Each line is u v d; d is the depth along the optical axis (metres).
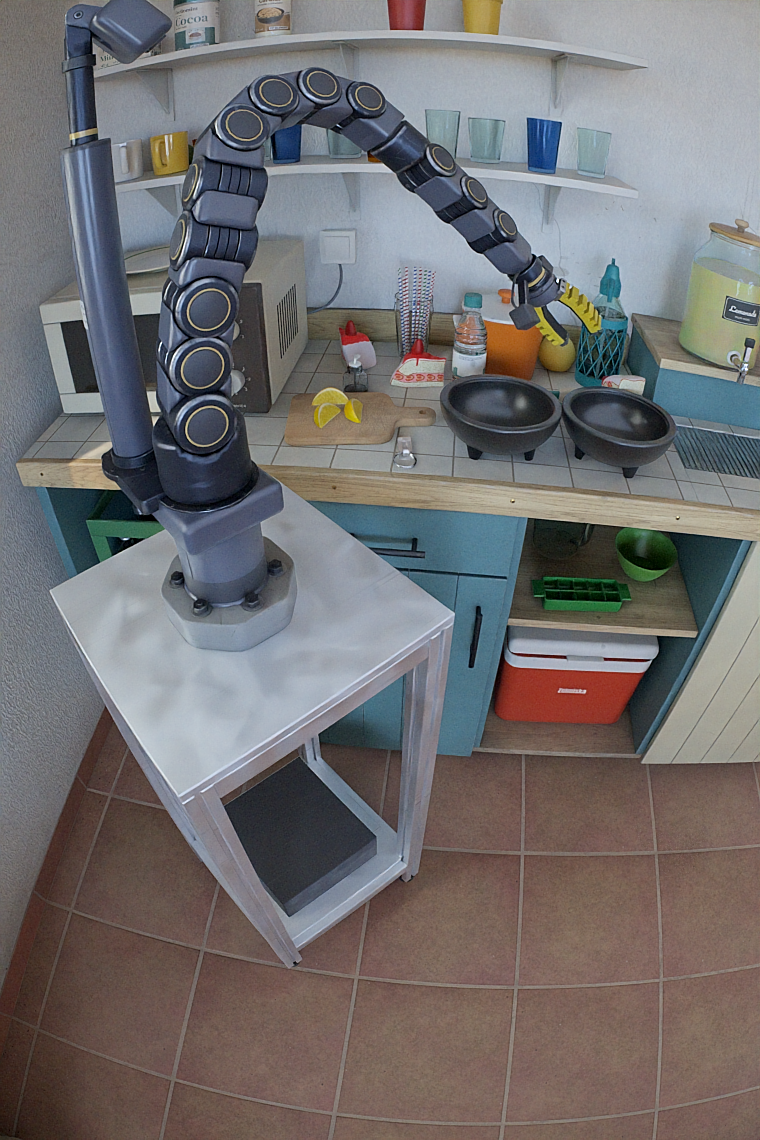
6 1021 0.984
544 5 0.857
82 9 0.341
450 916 1.317
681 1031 1.023
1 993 1.000
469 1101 0.958
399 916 1.320
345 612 0.780
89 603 0.788
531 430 0.980
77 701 1.510
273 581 0.754
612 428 1.118
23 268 1.071
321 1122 0.922
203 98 1.080
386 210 1.247
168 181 1.038
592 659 1.416
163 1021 1.084
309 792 1.309
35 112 0.921
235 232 0.493
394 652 0.734
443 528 1.096
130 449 0.665
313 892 1.181
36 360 1.197
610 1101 0.915
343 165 1.001
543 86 0.996
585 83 0.972
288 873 1.166
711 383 1.152
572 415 1.020
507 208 1.207
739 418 1.190
